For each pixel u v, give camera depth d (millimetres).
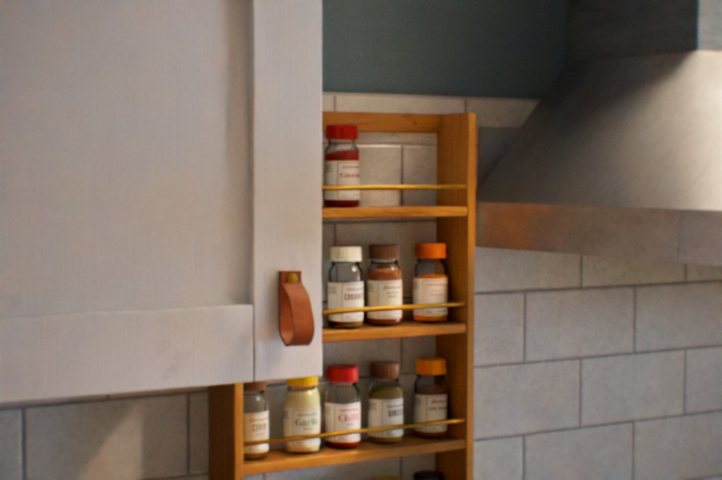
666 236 1535
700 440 2100
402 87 1805
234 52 1323
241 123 1331
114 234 1269
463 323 1779
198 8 1302
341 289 1708
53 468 1576
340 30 1754
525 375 1921
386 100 1784
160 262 1294
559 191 1714
